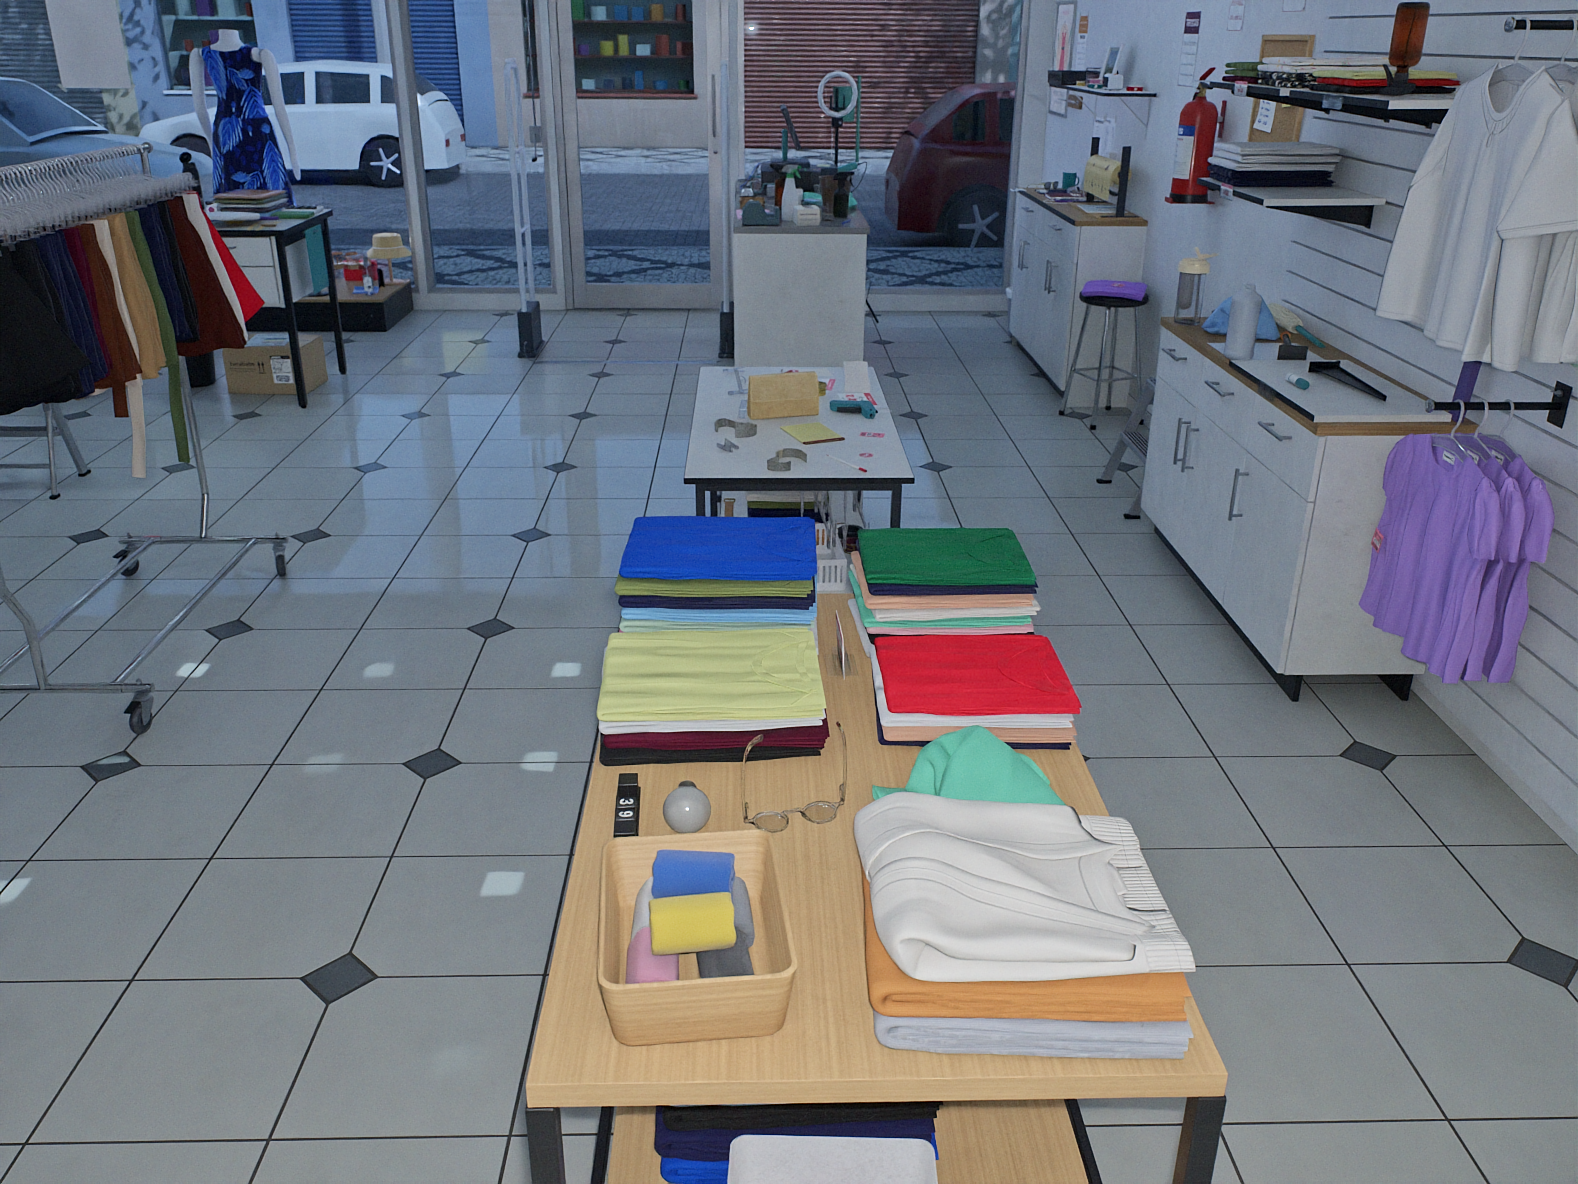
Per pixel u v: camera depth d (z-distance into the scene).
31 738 3.338
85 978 2.499
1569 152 2.498
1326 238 4.131
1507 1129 2.181
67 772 3.187
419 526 4.782
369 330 7.836
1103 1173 2.090
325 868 2.832
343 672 3.694
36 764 3.221
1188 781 3.191
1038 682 1.908
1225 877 2.828
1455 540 2.937
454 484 5.231
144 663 3.736
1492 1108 2.224
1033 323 6.974
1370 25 3.833
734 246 5.639
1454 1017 2.430
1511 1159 2.123
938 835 1.383
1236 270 4.950
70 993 2.460
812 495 4.189
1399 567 3.170
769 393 3.809
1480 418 3.263
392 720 3.440
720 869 1.396
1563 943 2.631
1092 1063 1.295
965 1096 1.286
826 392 4.126
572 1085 1.265
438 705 3.518
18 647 3.826
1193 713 3.511
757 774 1.794
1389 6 3.718
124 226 3.388
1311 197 3.765
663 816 1.651
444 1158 2.107
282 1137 2.145
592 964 1.426
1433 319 2.932
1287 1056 2.334
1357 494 3.325
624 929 1.472
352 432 5.887
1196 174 5.099
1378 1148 2.142
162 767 3.212
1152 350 5.990
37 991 2.464
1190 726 3.445
